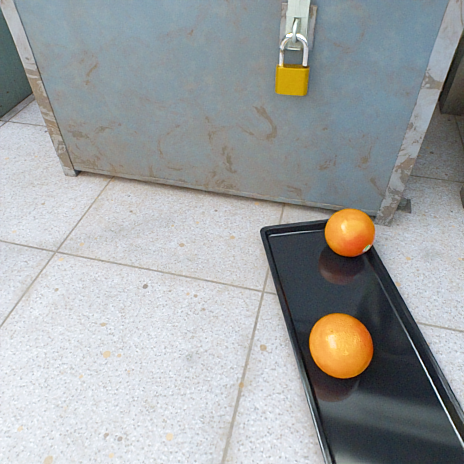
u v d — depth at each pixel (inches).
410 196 33.66
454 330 24.64
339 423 20.65
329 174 29.13
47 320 25.35
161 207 32.92
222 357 23.46
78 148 33.41
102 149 32.83
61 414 21.23
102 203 33.30
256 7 22.54
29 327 25.00
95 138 32.19
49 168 36.81
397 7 20.85
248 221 31.66
